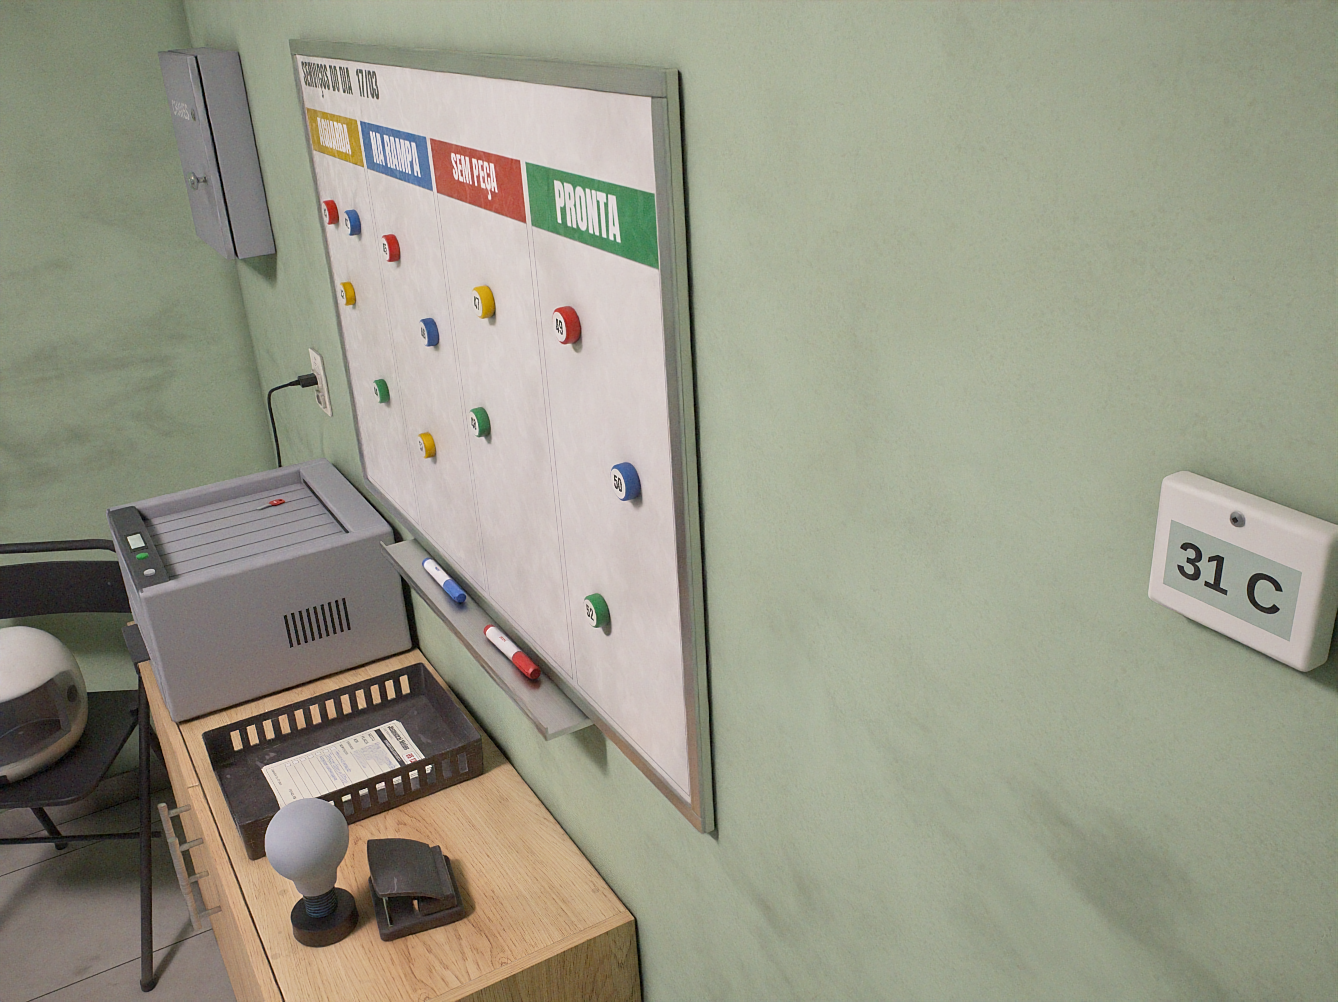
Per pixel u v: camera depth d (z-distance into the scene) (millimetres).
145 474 2747
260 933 1490
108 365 2631
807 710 993
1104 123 595
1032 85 628
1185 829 666
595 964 1471
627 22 965
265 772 1783
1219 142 544
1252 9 515
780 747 1050
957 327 723
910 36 696
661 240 970
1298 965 623
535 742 1661
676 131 929
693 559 1079
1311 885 603
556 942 1449
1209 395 582
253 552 2002
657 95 919
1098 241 617
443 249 1436
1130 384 622
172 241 2614
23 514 2644
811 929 1086
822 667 956
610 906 1499
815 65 776
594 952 1463
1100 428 647
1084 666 702
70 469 2663
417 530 1854
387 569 2010
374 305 1754
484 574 1621
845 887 1013
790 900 1108
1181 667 640
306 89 1777
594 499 1231
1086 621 692
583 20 1027
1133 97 577
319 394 2234
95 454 2679
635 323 1054
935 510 785
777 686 1027
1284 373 545
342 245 1823
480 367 1428
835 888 1028
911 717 867
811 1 764
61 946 2538
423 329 1532
